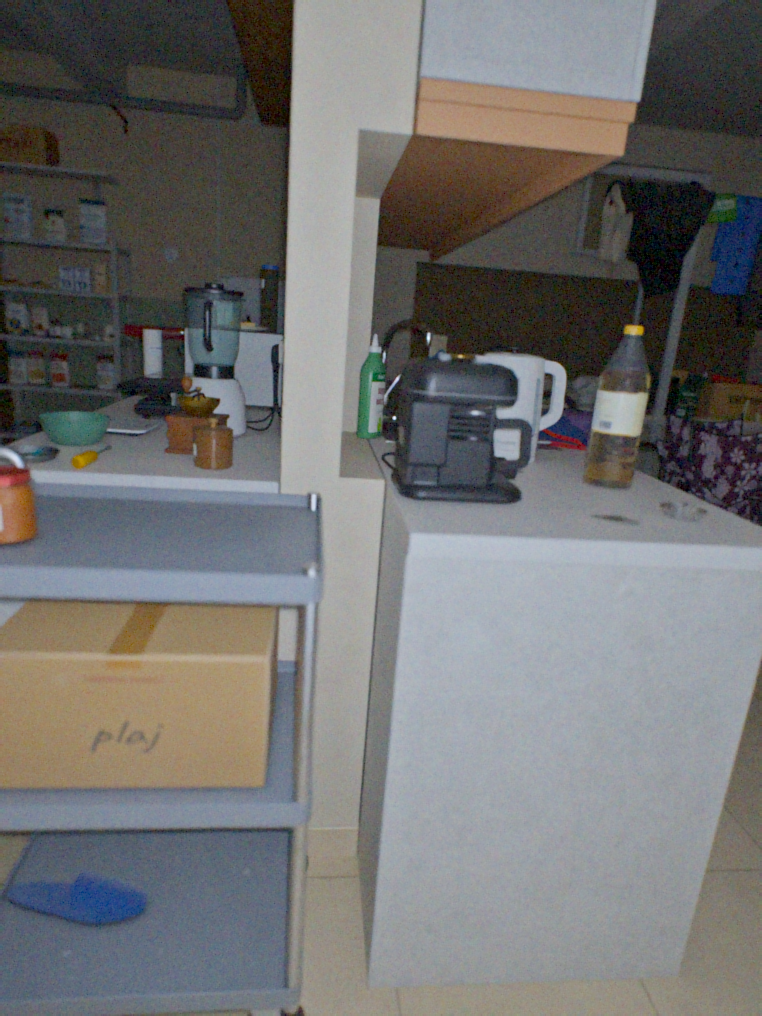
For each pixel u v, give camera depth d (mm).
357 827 1456
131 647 899
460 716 1037
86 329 4704
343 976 1203
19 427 4709
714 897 1442
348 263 1118
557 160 1340
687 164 4908
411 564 954
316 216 1092
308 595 816
